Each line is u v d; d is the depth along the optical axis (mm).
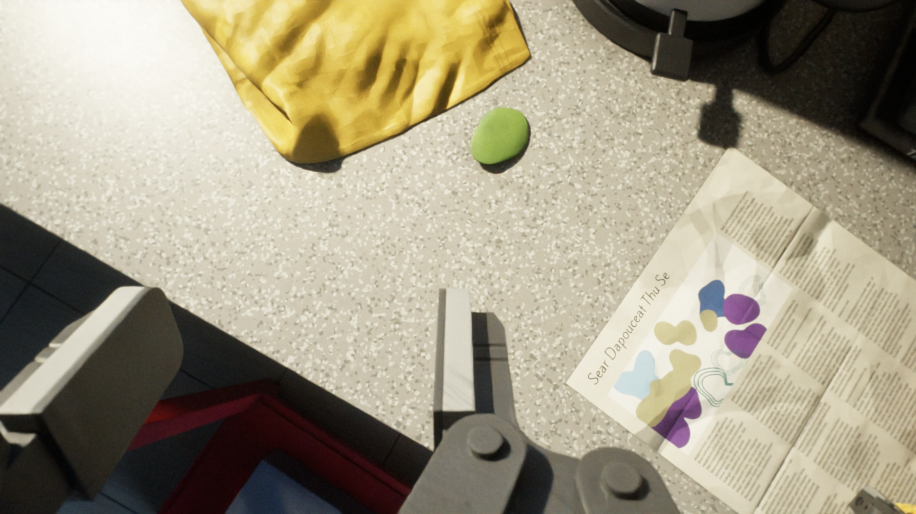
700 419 344
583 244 357
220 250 337
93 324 96
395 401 332
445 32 360
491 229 353
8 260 1190
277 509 925
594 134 369
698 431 343
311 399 1197
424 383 335
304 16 334
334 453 1041
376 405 331
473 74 365
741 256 363
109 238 333
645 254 359
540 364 342
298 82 334
